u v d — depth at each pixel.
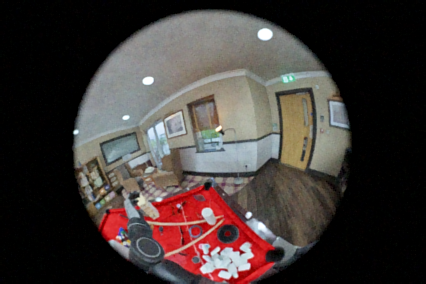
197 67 0.814
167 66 0.582
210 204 0.540
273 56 0.359
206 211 0.311
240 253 0.135
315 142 0.687
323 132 0.436
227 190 1.498
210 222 0.309
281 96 1.203
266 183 1.348
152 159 3.089
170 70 0.695
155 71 0.566
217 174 2.005
